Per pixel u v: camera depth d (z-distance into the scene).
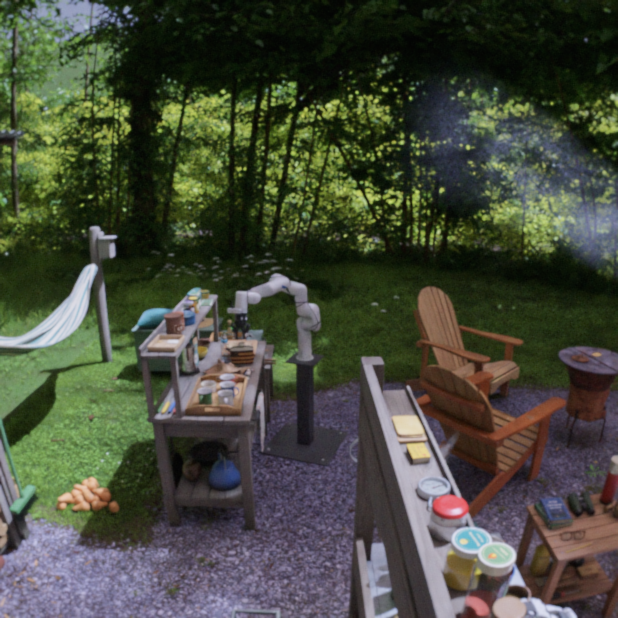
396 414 1.226
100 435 3.842
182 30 9.351
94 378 5.005
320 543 2.721
